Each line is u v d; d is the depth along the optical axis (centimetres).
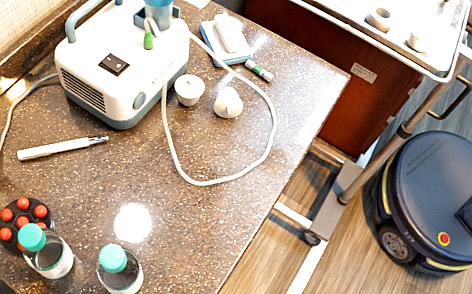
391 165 142.8
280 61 72.1
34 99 61.0
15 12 56.2
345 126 157.5
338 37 128.4
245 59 69.8
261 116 65.4
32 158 55.3
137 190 56.1
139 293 49.1
